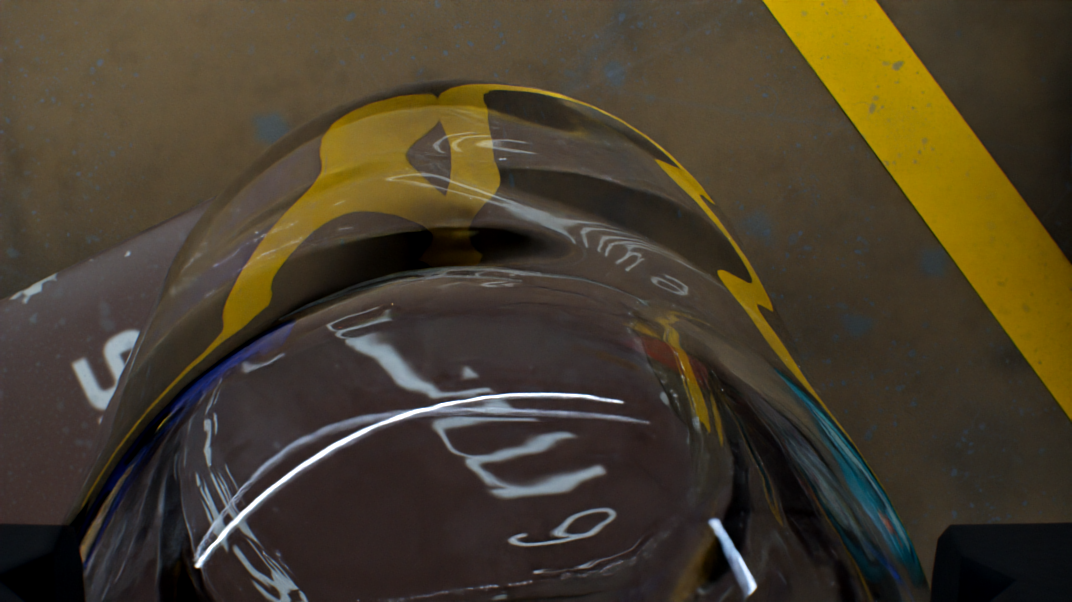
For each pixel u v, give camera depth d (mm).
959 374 341
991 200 344
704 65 348
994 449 339
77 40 350
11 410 241
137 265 243
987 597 96
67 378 241
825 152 346
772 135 347
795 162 346
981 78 348
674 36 349
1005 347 341
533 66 349
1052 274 343
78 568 102
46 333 242
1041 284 342
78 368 241
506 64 349
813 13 349
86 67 350
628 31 349
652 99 348
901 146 346
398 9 350
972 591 97
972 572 96
